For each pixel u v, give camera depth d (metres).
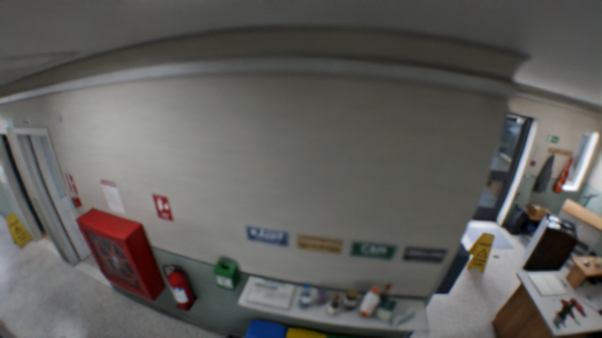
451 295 2.470
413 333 2.090
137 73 1.139
